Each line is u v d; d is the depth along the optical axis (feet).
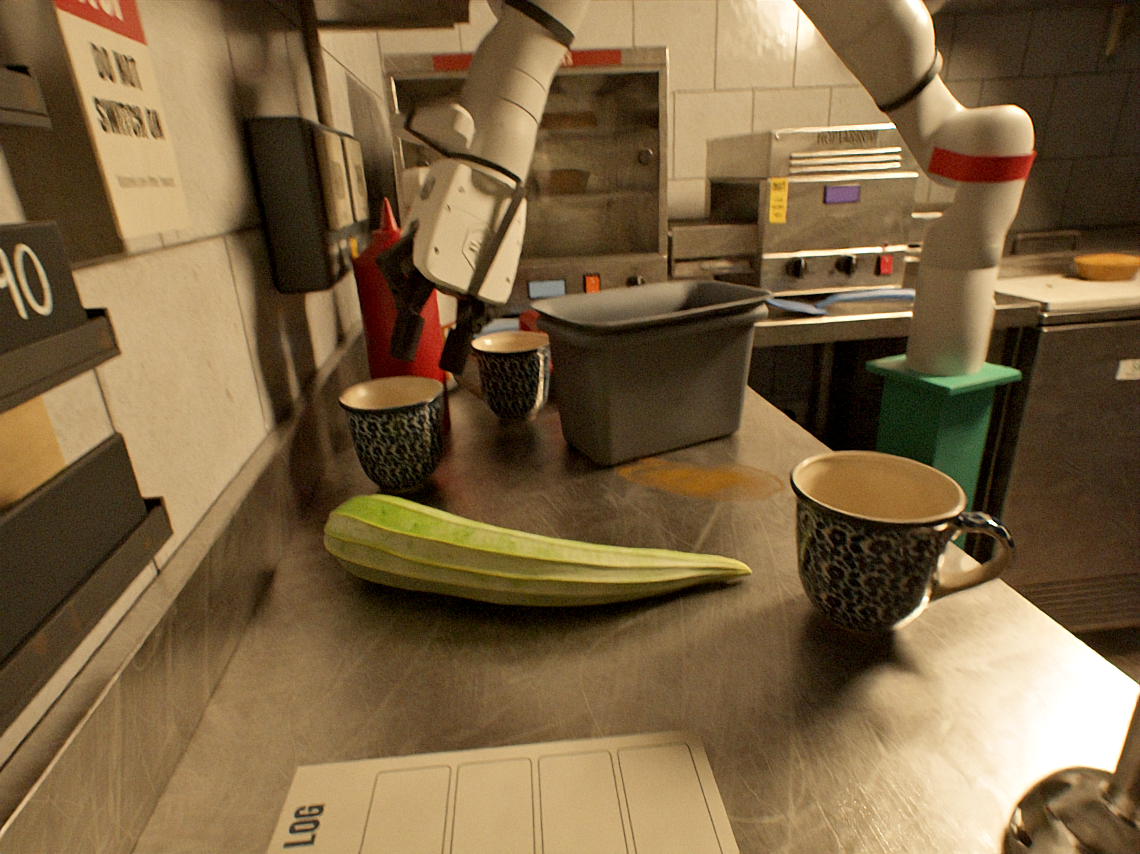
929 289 2.886
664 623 1.307
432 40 4.987
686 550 1.551
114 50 0.974
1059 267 4.674
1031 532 4.440
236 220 1.684
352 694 1.164
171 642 1.051
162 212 1.071
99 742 0.855
